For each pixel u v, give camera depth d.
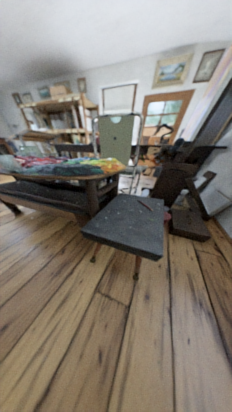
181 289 0.441
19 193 0.564
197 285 0.456
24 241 0.645
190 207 1.016
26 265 0.514
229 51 0.552
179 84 2.166
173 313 0.375
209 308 0.389
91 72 2.528
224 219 0.808
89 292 0.424
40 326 0.339
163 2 1.350
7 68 2.561
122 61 2.254
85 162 0.410
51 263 0.526
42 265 0.516
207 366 0.284
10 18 1.567
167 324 0.351
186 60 1.963
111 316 0.364
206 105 0.505
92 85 2.678
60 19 1.560
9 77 2.889
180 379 0.266
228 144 1.128
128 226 0.339
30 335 0.322
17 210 0.895
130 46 1.931
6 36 1.824
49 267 0.508
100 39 1.825
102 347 0.306
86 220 0.508
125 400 0.242
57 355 0.293
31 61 2.336
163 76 2.184
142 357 0.293
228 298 0.418
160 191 0.874
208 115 0.522
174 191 0.831
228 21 1.499
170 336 0.328
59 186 0.753
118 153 0.813
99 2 1.368
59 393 0.247
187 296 0.420
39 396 0.244
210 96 0.508
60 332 0.329
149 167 3.566
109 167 0.337
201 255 0.590
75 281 0.457
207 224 0.849
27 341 0.312
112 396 0.246
